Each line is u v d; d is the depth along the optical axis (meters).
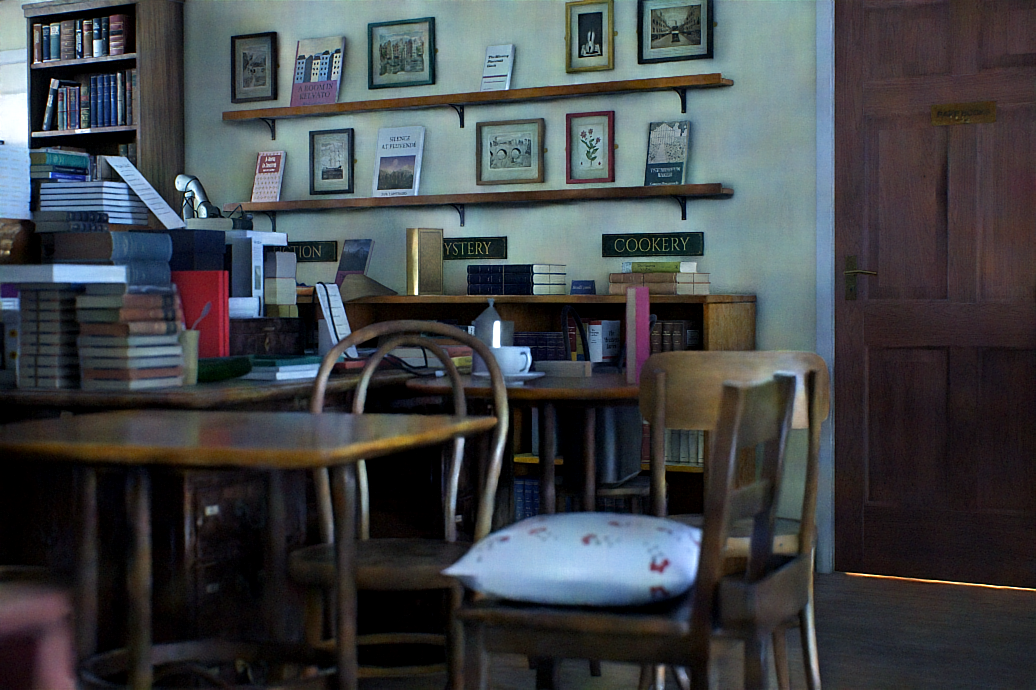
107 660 3.203
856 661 4.888
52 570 3.431
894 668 4.796
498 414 3.813
